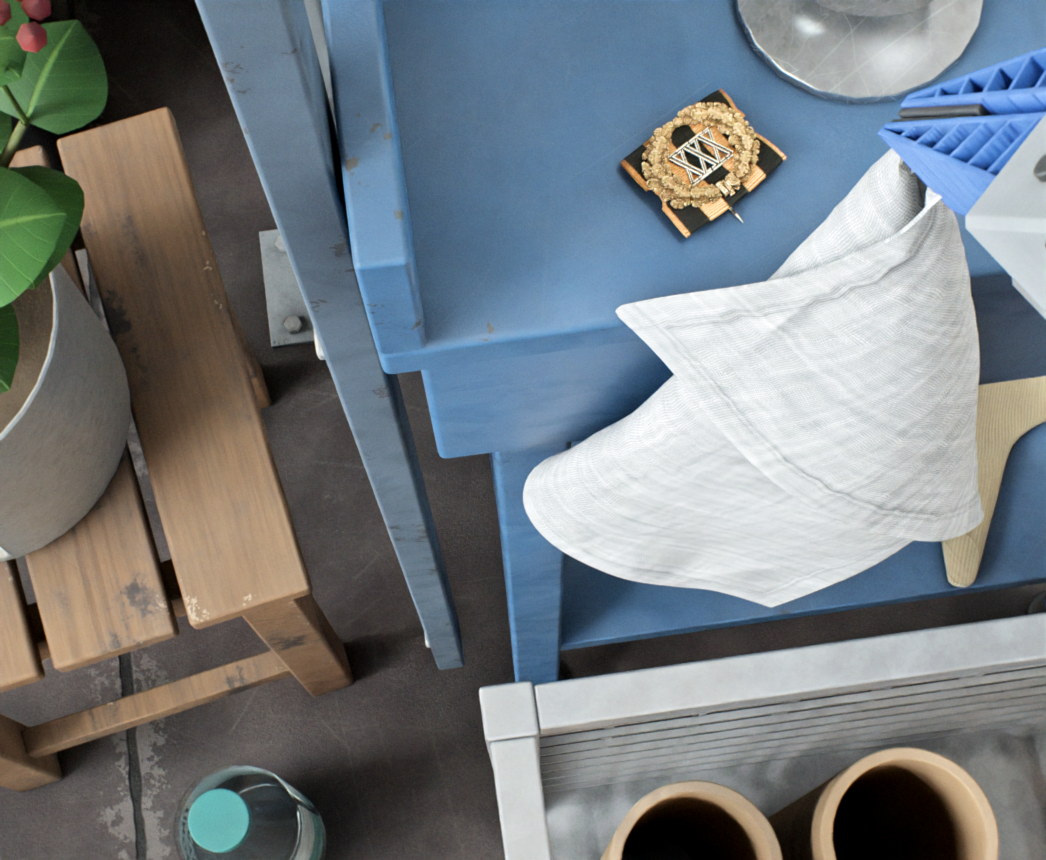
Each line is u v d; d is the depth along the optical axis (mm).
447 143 548
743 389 533
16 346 853
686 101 550
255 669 1409
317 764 1495
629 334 543
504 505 814
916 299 470
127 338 1102
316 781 1492
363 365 619
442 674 1512
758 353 514
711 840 1193
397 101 551
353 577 1533
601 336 541
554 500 693
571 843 1369
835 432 536
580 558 727
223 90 1642
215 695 1409
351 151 472
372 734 1501
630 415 618
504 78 553
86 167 1130
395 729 1501
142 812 1488
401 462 742
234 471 1081
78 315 975
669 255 538
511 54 554
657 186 536
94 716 1402
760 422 543
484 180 545
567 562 1228
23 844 1483
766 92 550
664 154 539
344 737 1500
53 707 1509
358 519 1545
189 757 1498
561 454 691
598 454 636
